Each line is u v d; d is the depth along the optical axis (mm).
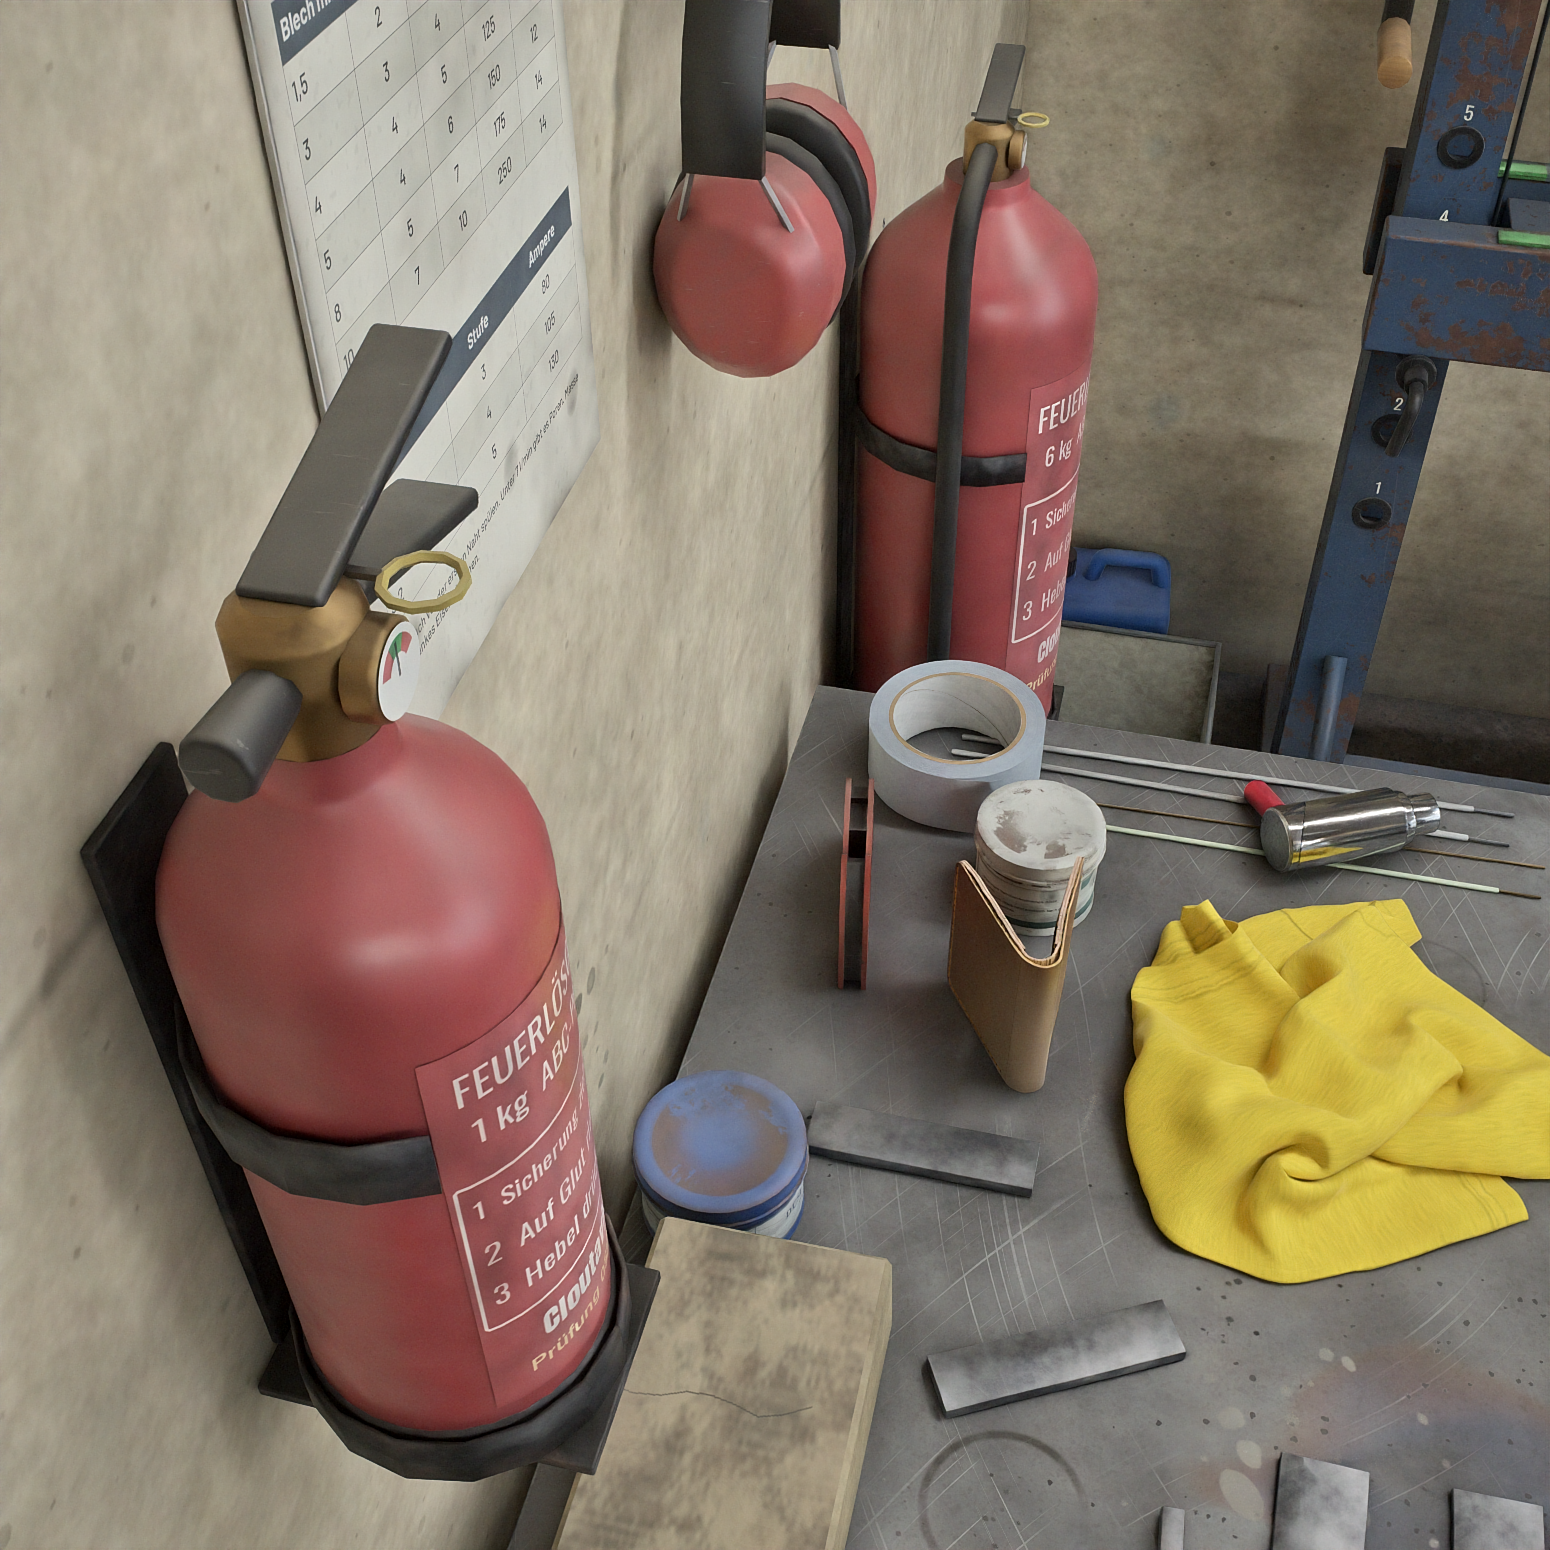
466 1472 531
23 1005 408
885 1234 924
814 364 1161
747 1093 923
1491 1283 896
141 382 415
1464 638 2429
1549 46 1905
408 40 511
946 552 1227
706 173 711
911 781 1118
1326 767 1172
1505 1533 798
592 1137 510
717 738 1059
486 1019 417
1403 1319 883
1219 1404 852
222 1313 533
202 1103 443
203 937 399
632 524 821
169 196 413
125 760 434
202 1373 526
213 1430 539
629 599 835
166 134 408
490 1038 421
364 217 503
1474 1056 991
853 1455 780
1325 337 2192
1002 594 1280
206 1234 515
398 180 520
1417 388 1688
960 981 1021
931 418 1187
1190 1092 938
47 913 412
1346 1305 889
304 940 391
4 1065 404
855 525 1414
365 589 387
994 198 1128
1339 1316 885
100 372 398
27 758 395
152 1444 501
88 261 387
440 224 554
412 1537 738
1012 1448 838
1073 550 2371
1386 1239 911
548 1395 531
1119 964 1053
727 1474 765
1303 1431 842
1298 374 2234
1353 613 1982
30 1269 427
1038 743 1124
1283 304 2177
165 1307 497
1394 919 1057
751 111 691
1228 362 2246
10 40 349
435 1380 503
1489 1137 935
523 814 425
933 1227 926
